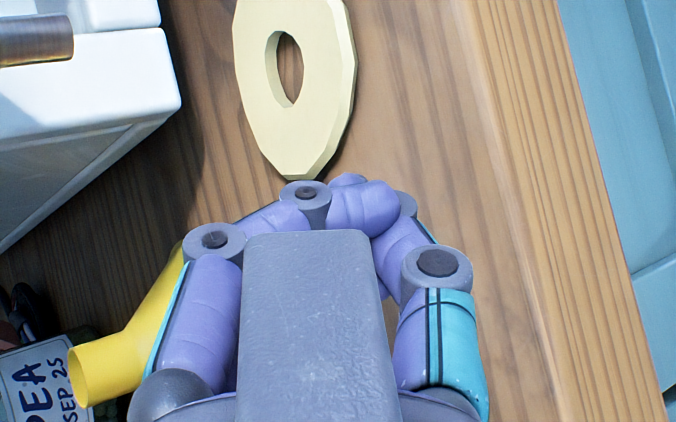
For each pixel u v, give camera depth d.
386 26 0.202
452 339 0.123
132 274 0.384
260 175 0.268
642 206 0.288
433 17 0.188
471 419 0.104
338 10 0.210
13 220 0.400
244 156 0.274
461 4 0.182
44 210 0.401
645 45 0.303
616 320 0.193
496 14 0.188
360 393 0.064
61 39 0.203
